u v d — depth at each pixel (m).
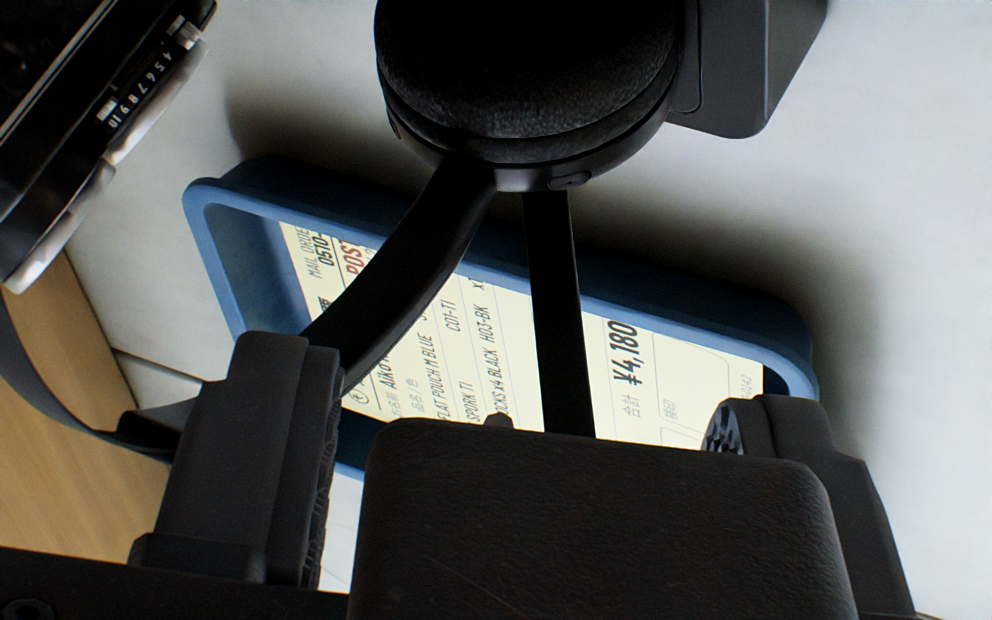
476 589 0.112
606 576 0.116
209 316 0.637
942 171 0.434
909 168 0.438
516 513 0.121
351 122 0.517
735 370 0.502
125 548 0.731
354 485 0.688
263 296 0.581
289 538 0.162
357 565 0.116
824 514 0.127
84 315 0.666
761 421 0.194
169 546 0.155
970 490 0.526
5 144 0.395
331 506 0.711
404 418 0.130
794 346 0.482
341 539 0.730
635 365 0.526
